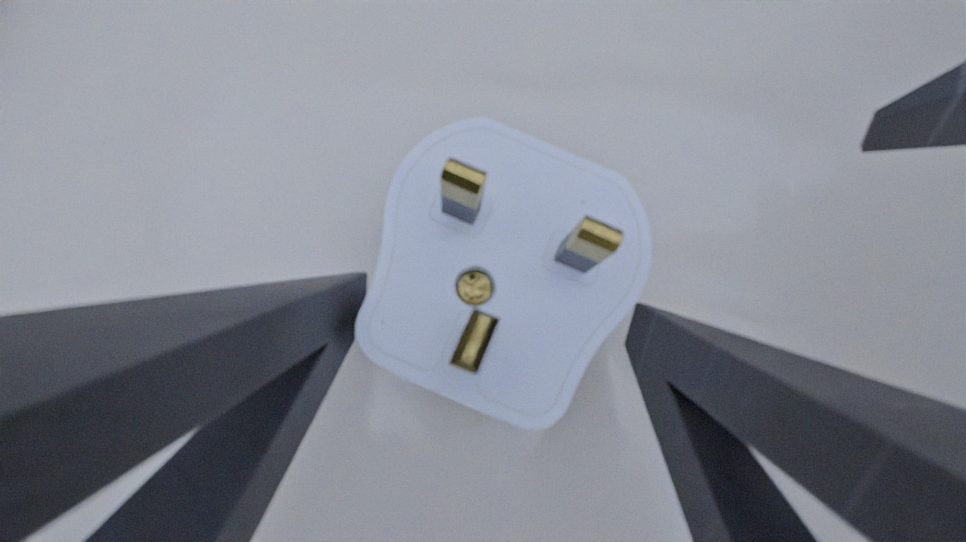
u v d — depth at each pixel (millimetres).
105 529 57
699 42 126
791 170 121
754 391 60
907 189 122
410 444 101
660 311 89
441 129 95
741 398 62
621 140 119
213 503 60
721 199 118
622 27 126
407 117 116
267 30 118
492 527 99
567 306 89
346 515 98
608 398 106
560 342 88
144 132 111
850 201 120
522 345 87
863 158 123
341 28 120
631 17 126
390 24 121
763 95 124
